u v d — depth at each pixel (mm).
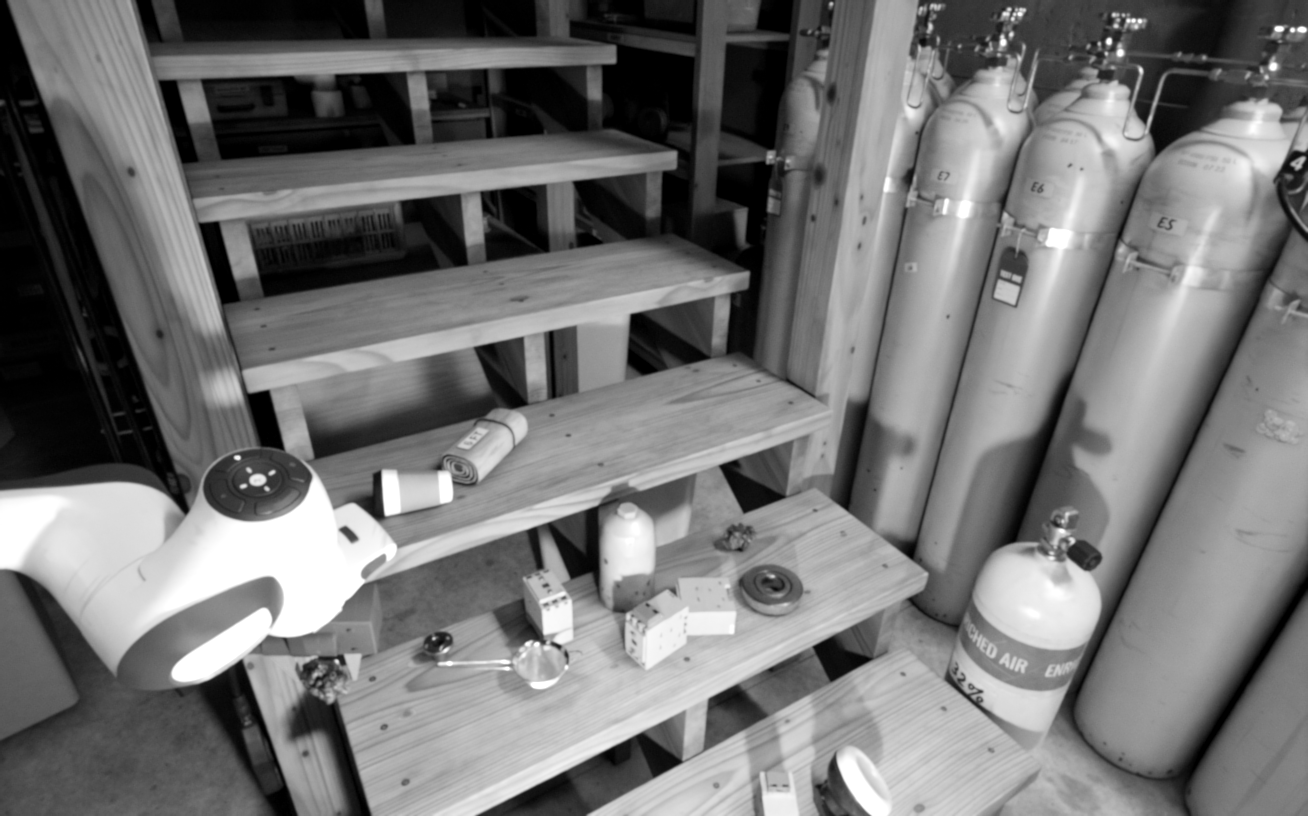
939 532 1867
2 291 2923
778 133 2022
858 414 2108
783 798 1027
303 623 634
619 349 2696
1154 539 1455
